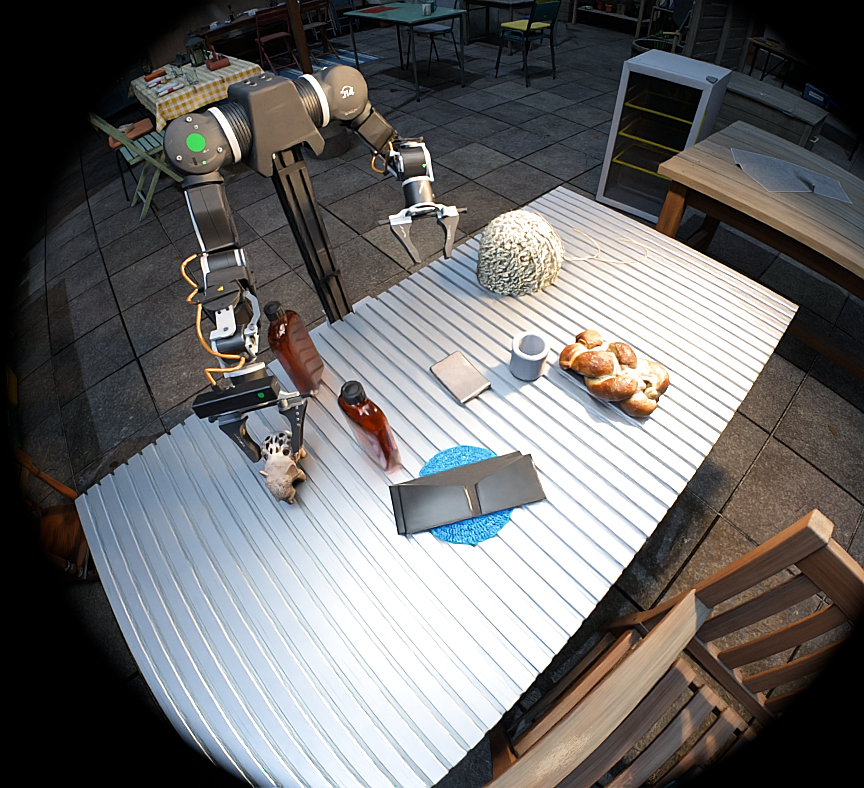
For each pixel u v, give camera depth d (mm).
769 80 4640
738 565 607
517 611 575
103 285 2282
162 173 3183
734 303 946
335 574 611
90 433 1645
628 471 700
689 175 1341
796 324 1661
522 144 3143
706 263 1042
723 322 907
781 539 533
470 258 1073
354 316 944
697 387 809
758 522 1360
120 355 1920
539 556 621
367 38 5738
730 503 1408
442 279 1015
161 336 1988
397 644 552
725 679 698
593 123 3404
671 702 755
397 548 634
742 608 629
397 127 3422
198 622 570
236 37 4957
